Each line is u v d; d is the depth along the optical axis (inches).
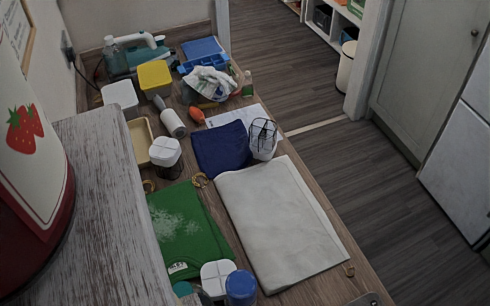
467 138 61.16
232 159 39.66
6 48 2.77
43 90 28.49
